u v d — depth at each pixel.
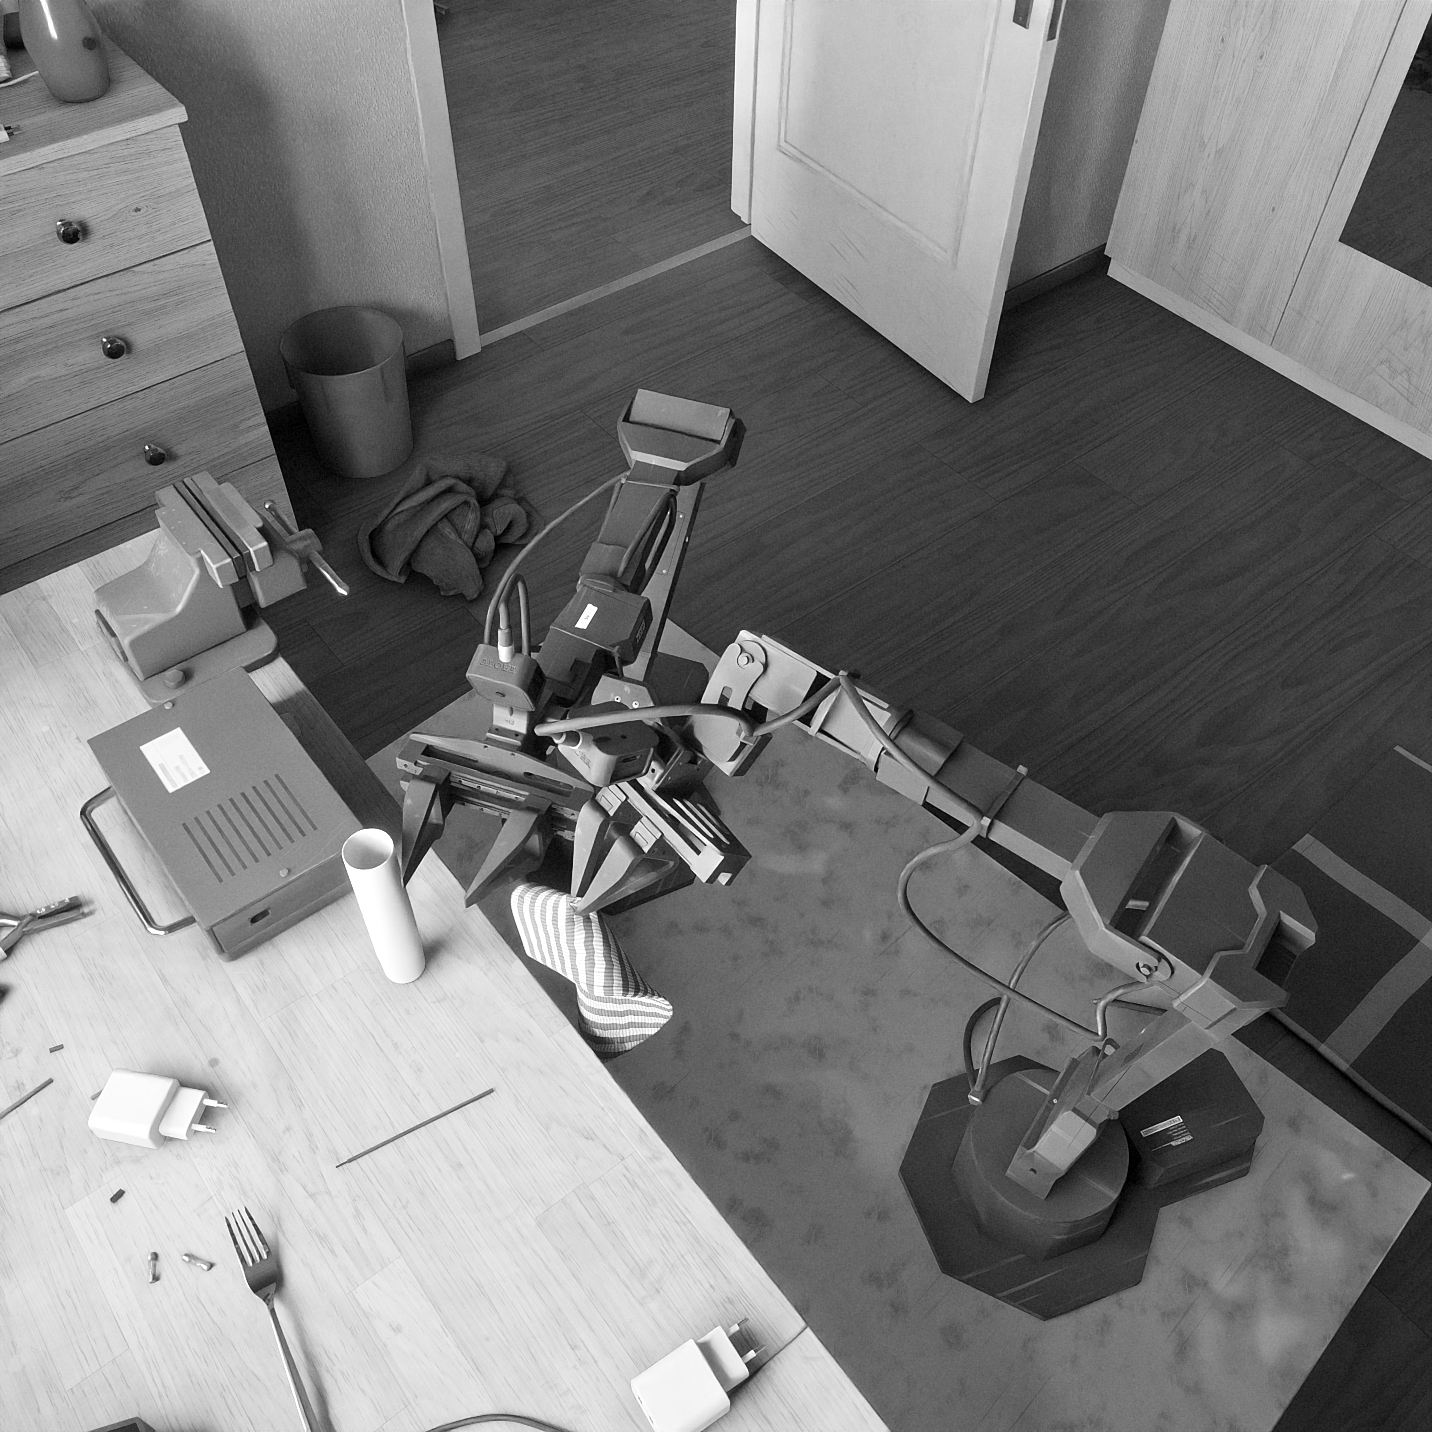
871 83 2.772
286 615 2.509
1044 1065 1.167
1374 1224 1.090
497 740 0.979
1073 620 2.530
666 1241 0.909
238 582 1.231
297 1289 0.885
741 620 2.518
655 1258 0.902
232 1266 0.894
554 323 3.140
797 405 2.949
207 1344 0.863
